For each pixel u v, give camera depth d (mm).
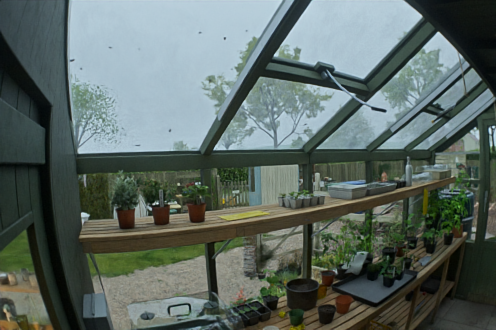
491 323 1521
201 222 1198
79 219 1119
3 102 261
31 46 327
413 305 1685
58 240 572
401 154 2454
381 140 2058
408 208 2541
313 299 1505
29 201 442
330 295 1658
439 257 1909
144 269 4376
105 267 4268
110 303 3002
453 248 2061
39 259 443
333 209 1456
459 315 1966
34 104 485
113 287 3488
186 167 1441
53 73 547
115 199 1019
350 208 1524
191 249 5557
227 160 1555
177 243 1047
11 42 226
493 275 1926
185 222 1199
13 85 329
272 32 860
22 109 398
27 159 398
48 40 436
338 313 1404
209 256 1493
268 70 1032
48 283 459
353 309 1435
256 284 3866
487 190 2150
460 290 2326
